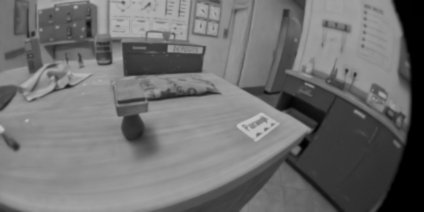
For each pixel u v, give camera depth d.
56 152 0.100
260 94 2.856
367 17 0.392
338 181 0.531
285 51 2.464
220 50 2.308
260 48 2.237
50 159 0.090
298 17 2.834
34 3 1.615
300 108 1.262
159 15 1.669
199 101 0.249
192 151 0.137
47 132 0.120
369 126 0.377
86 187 0.080
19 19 1.266
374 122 0.338
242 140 0.158
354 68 0.664
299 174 0.951
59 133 0.125
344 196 0.422
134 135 0.135
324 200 0.610
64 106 0.178
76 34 1.157
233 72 2.317
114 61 0.505
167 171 0.111
